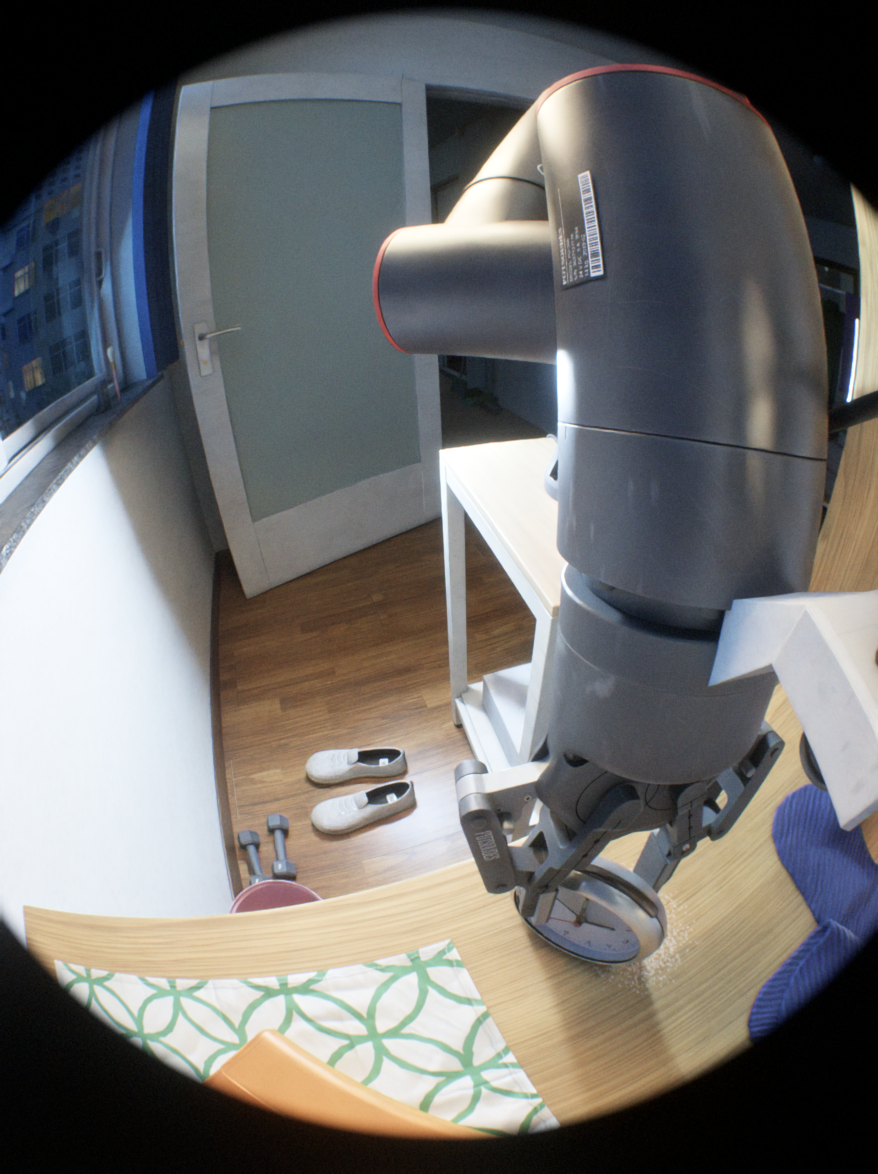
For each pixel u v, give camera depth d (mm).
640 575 95
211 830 842
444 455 810
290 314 1333
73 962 142
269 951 207
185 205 882
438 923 234
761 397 70
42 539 474
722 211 57
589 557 106
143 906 413
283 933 221
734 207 56
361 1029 165
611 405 90
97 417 810
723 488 79
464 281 183
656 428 83
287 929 224
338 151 1059
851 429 428
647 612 104
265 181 998
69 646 507
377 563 1902
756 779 147
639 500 91
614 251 75
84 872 324
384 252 196
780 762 294
